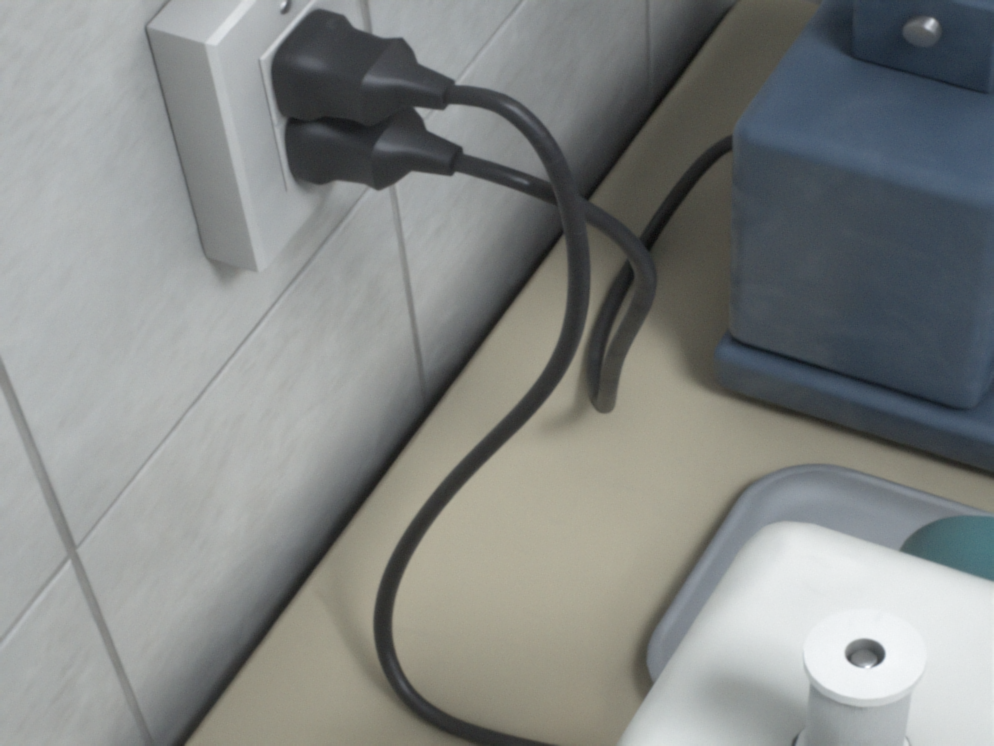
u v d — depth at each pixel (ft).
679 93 3.777
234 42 2.480
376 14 2.904
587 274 2.658
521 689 3.167
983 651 2.094
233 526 3.130
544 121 3.511
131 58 2.466
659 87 3.881
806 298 3.178
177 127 2.583
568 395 3.444
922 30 2.908
